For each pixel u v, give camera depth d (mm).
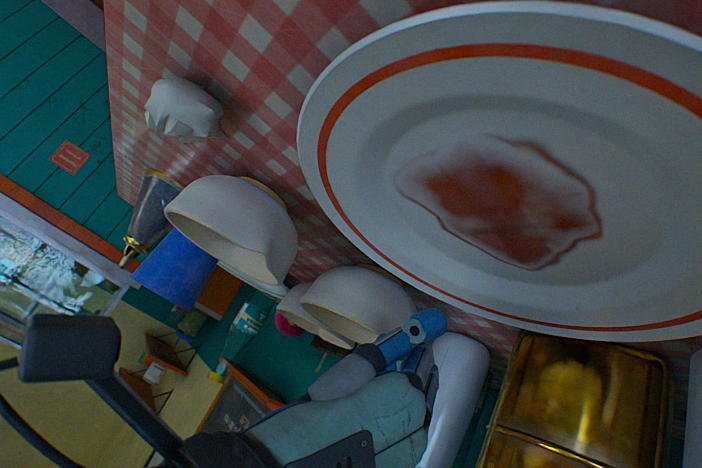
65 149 1271
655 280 151
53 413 2163
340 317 384
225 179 262
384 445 145
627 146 107
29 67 1212
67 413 2211
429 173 173
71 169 1279
